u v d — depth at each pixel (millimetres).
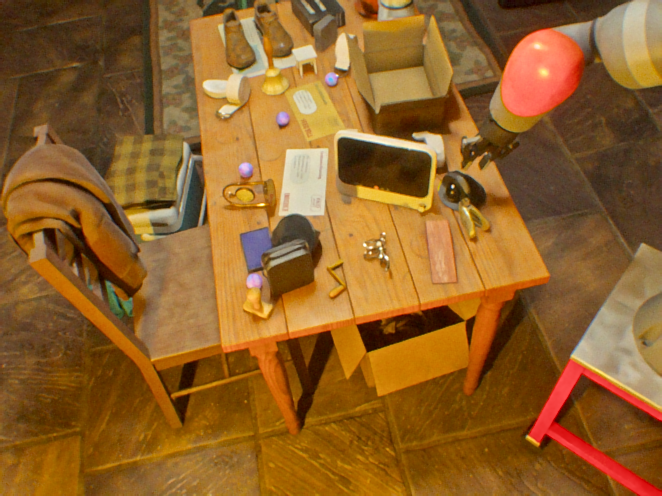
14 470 1922
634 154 2449
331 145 1577
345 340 1883
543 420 1616
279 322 1284
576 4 3062
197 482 1847
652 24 886
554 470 1774
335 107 1661
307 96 1696
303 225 1335
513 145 1293
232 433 1928
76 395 2055
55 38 3310
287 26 1901
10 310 2283
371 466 1827
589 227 2263
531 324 2054
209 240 1807
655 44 887
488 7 3114
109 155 2734
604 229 2250
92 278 1451
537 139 2548
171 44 3159
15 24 3430
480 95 2736
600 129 2549
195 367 2074
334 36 1809
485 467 1796
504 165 2480
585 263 2173
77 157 1353
